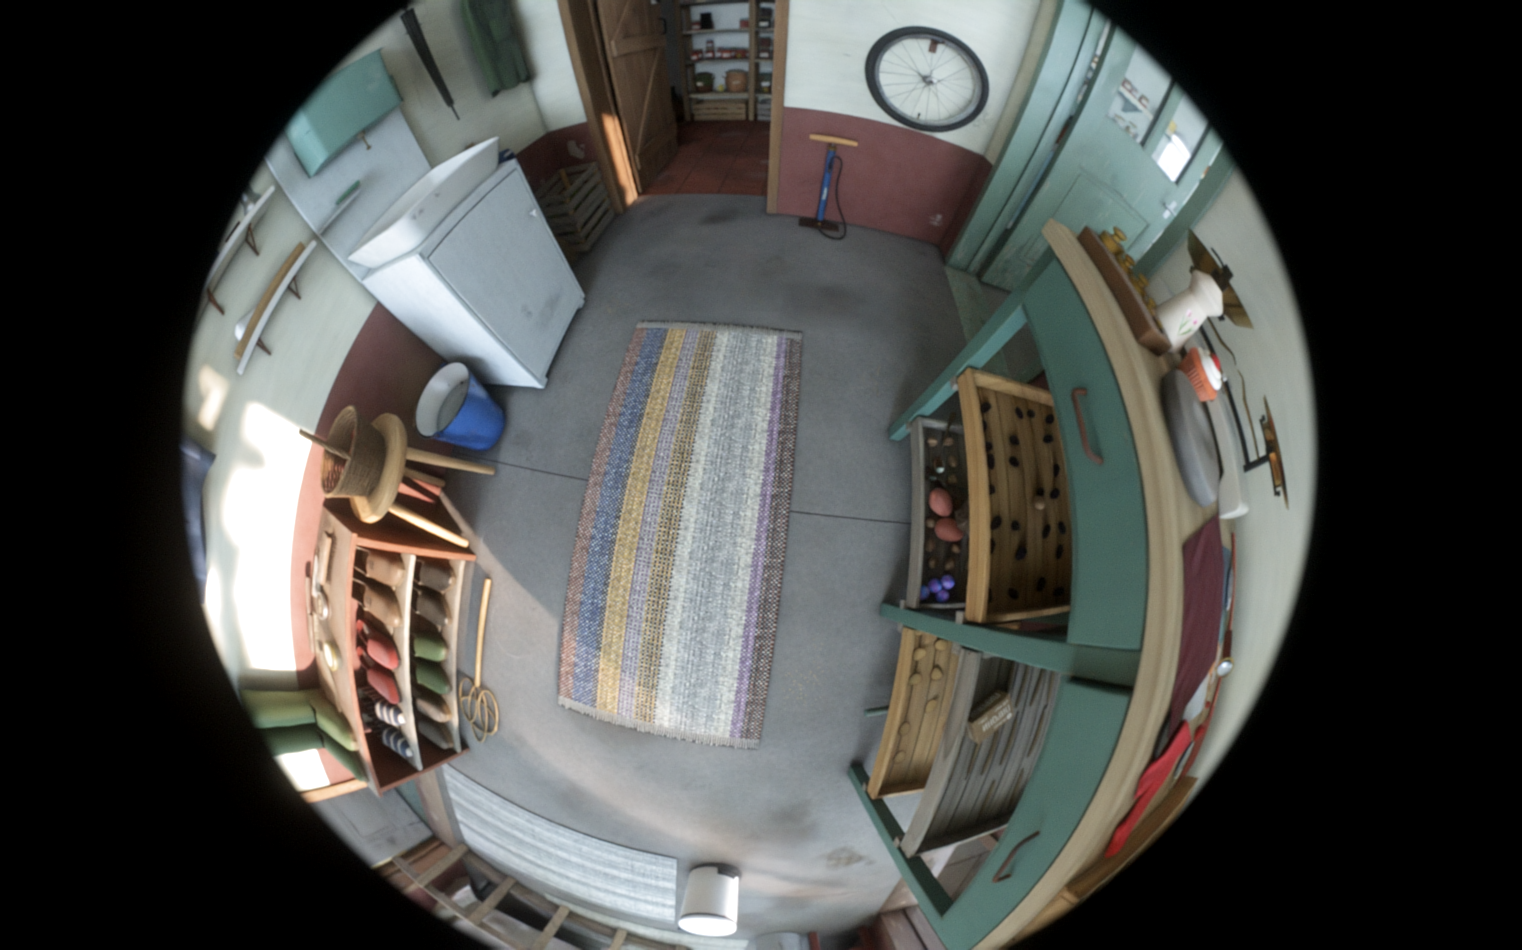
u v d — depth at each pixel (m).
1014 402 0.599
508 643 0.771
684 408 1.033
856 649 0.794
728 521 0.916
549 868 0.379
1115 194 0.499
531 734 0.662
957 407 1.047
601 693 0.735
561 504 0.931
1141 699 0.086
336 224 0.245
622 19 0.515
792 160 1.117
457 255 0.527
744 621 0.827
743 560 0.879
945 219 1.219
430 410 0.828
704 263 1.276
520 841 0.428
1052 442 0.568
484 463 0.974
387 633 0.490
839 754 0.677
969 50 0.354
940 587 0.671
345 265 0.343
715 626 0.817
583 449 0.992
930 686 0.616
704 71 1.746
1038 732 0.341
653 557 0.879
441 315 0.630
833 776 0.647
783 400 1.048
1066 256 0.256
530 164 0.927
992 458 0.540
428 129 0.361
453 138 0.484
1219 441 0.124
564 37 0.432
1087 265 0.229
